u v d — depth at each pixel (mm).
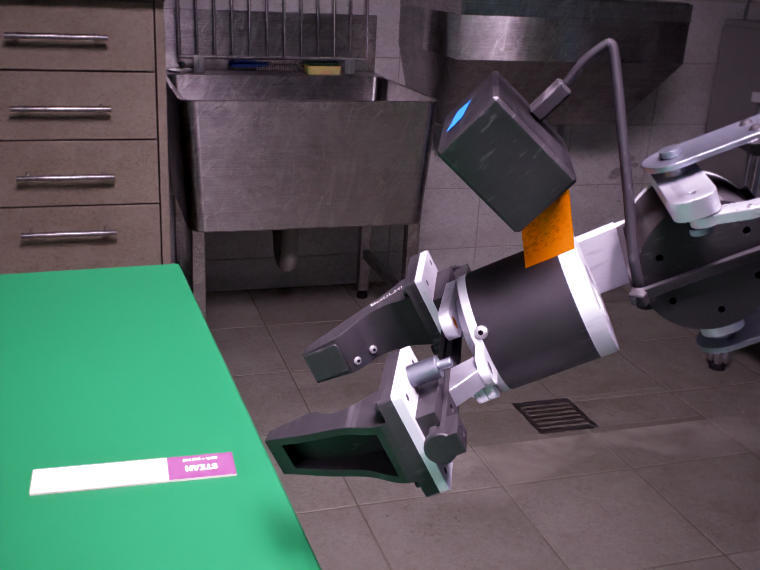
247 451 491
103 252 2021
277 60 2533
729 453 1980
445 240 2932
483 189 352
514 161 346
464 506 1735
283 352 2360
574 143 2954
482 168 349
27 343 607
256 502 446
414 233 2304
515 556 1596
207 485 457
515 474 1853
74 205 1977
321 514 1686
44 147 1908
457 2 2230
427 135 2194
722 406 2195
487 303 384
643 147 3039
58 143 1913
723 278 369
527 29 2280
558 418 2093
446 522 1683
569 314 373
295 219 2176
